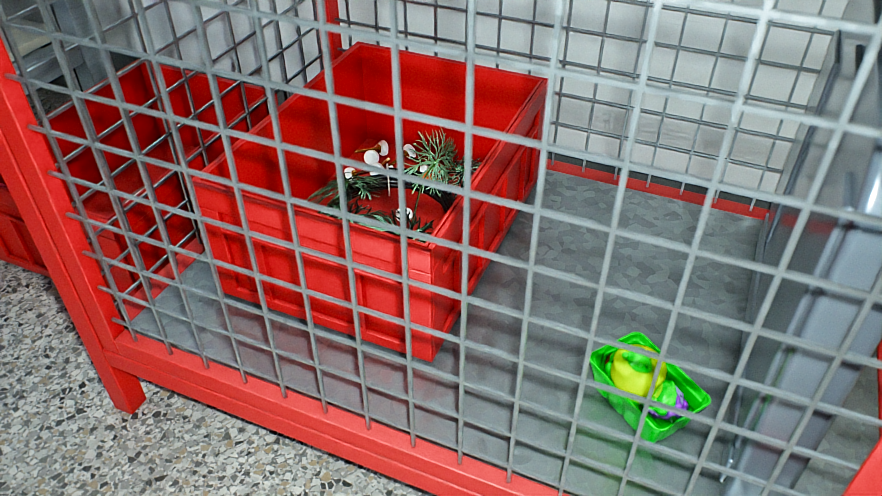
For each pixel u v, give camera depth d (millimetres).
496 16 1024
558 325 529
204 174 589
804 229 648
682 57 1000
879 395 799
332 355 843
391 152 1143
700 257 973
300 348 851
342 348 851
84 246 747
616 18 1004
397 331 825
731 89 1000
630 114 1084
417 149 1148
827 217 528
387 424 770
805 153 786
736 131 985
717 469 554
